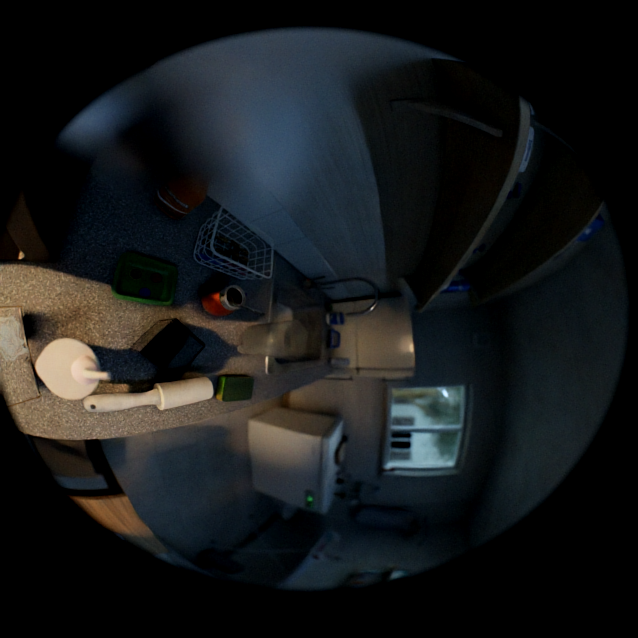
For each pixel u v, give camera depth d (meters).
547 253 0.232
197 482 0.774
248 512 0.983
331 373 1.103
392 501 1.088
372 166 0.301
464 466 0.957
